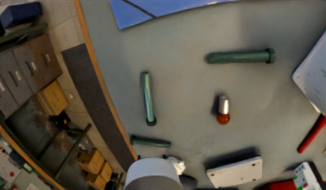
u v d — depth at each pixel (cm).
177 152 28.3
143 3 13.6
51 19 91.9
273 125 20.0
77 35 97.6
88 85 124.6
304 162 24.0
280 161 25.3
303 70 13.3
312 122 17.7
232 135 22.9
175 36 15.8
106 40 17.6
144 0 13.4
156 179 12.1
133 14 14.4
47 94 118.0
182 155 28.7
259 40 13.7
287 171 27.6
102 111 140.8
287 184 28.9
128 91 21.7
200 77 18.1
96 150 191.9
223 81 17.7
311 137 18.3
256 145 23.4
